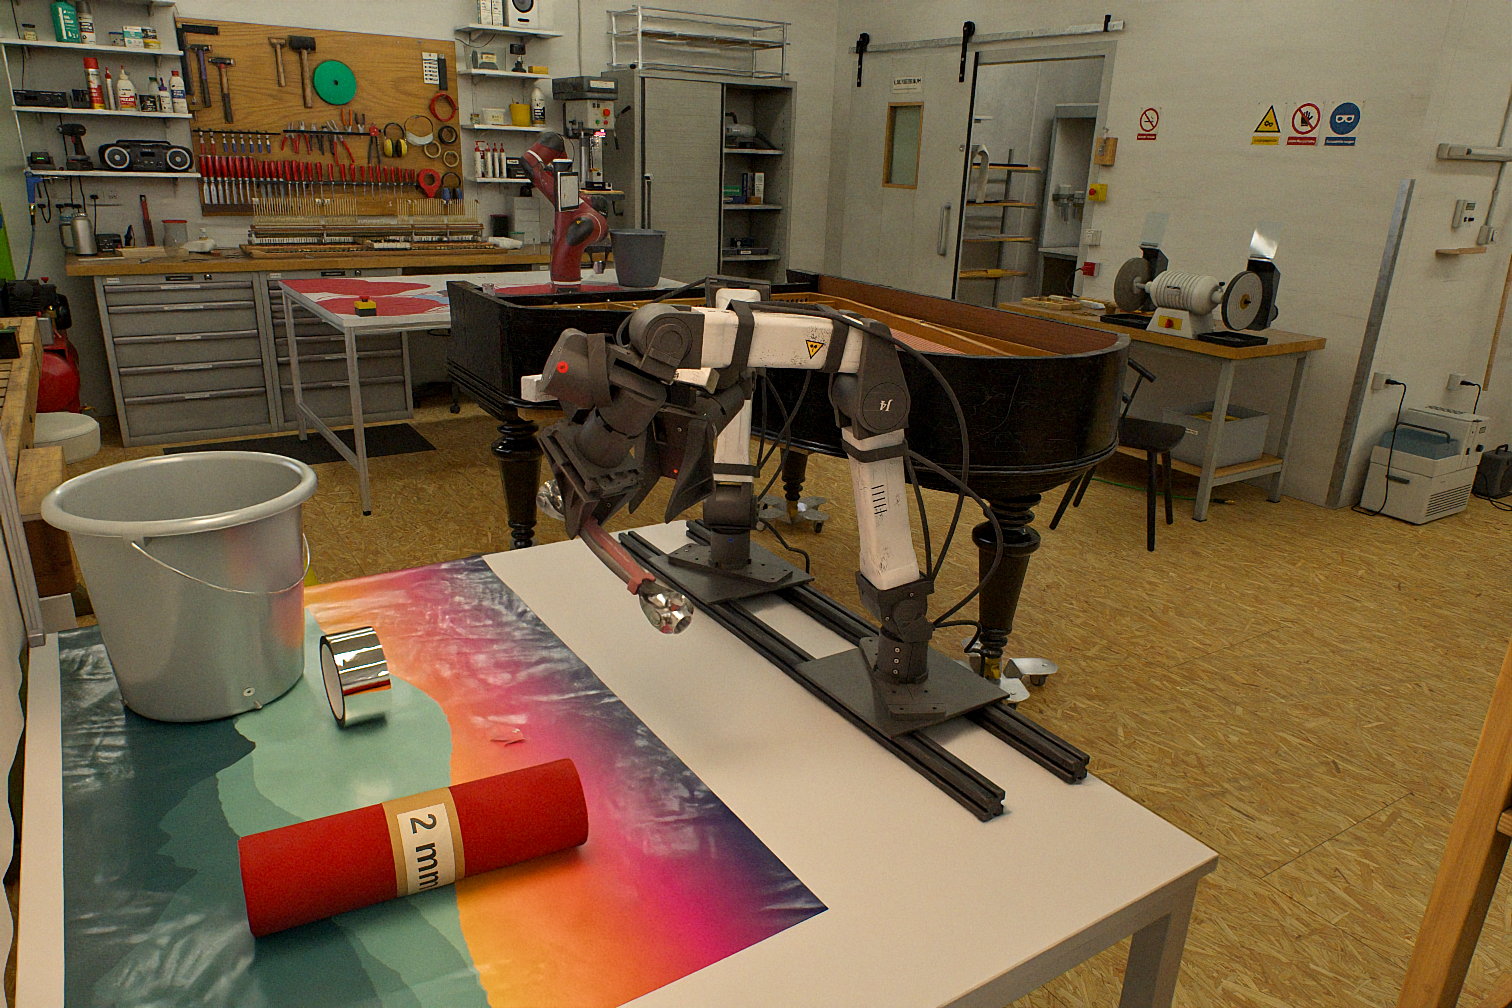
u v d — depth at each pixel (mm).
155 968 863
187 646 1170
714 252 6861
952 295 6732
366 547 3999
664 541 1839
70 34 4927
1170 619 3630
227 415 5346
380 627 1475
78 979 849
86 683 1298
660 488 4816
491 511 4436
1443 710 3083
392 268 5544
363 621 1491
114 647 1183
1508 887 2325
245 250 5489
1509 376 5481
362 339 5594
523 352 3106
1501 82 4534
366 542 4048
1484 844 698
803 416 2818
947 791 1136
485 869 963
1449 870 720
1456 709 3091
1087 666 3270
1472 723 3016
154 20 5250
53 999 830
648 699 1313
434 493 4634
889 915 956
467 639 1450
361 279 5178
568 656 1413
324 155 5847
